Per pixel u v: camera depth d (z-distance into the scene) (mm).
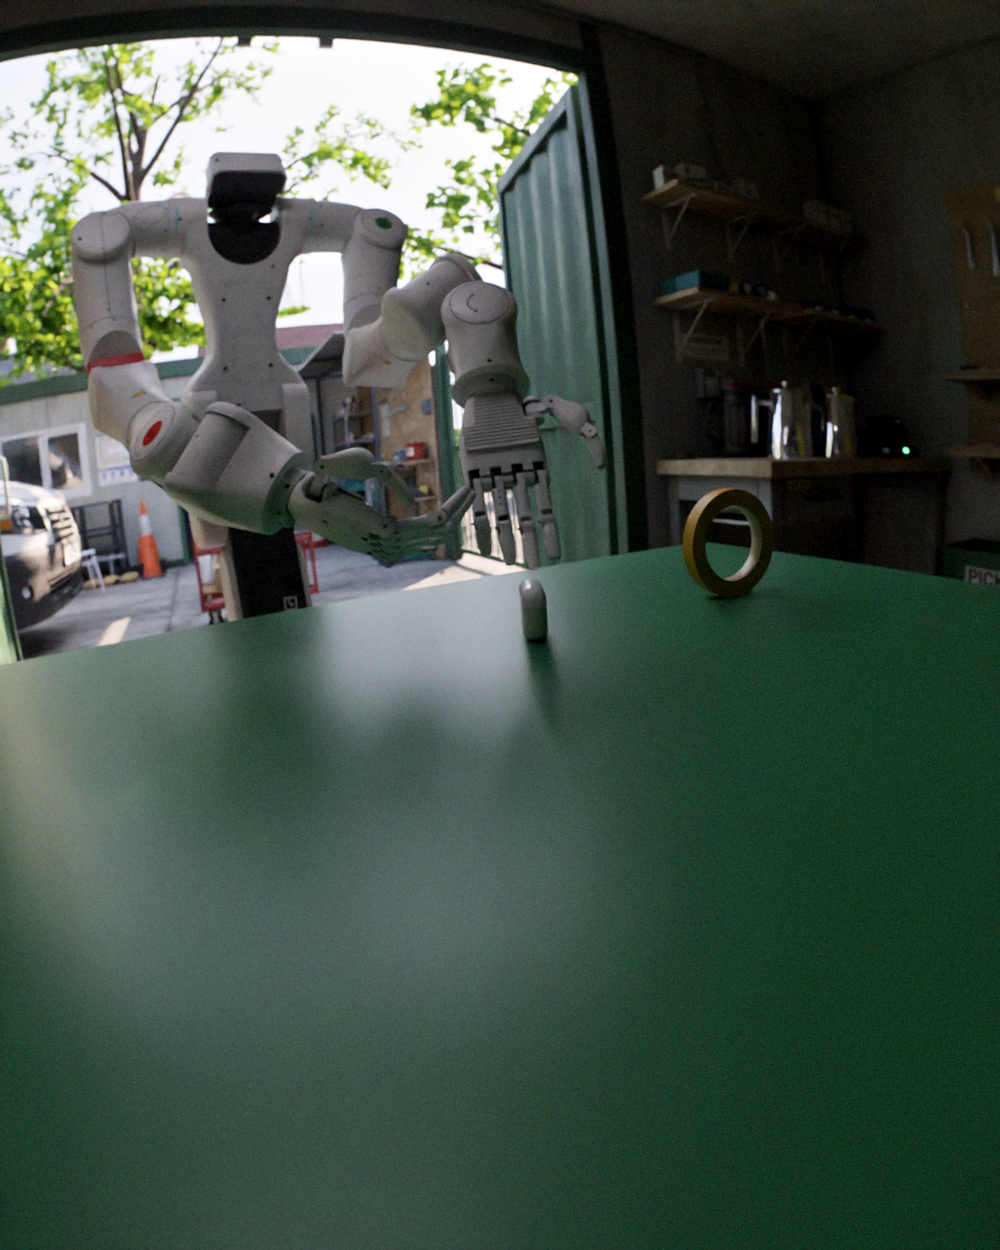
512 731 386
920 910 187
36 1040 150
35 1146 111
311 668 535
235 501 553
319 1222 106
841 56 1511
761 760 318
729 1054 149
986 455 1567
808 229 1804
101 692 503
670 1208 106
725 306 1730
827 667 437
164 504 7628
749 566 676
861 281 1993
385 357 808
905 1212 86
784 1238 91
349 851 271
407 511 7253
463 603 731
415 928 219
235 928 218
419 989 189
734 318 1883
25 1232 84
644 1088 143
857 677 411
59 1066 142
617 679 457
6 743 395
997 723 310
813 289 2019
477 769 341
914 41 1304
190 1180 113
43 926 208
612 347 1738
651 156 1664
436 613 694
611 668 481
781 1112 126
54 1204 96
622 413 1767
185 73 10252
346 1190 116
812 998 162
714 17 1420
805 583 703
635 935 206
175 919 222
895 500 2091
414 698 452
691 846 254
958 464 1821
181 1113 134
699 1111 132
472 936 213
